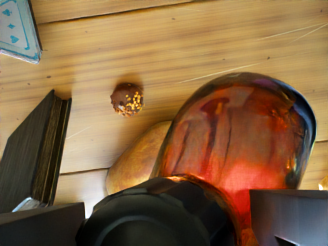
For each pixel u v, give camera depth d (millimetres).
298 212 84
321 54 439
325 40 429
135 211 88
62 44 418
